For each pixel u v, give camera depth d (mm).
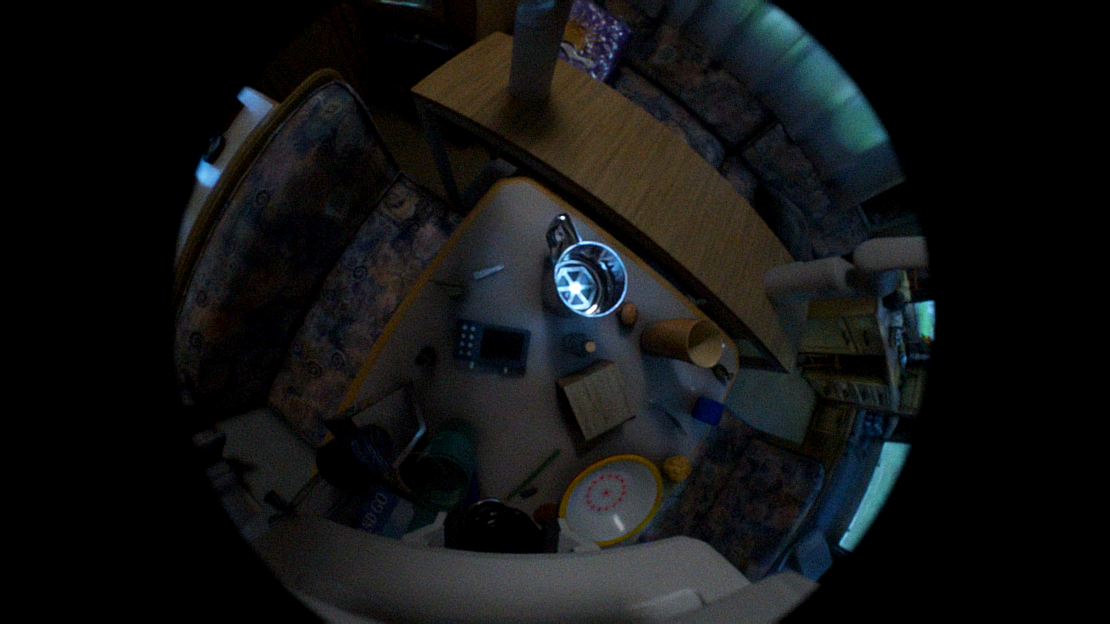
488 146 1155
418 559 70
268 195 302
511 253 450
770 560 470
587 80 484
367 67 795
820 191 724
